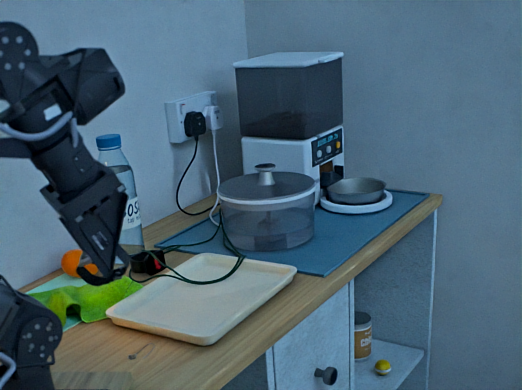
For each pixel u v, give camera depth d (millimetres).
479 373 1683
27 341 749
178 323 1041
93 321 1079
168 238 1379
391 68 1472
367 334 1647
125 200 754
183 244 1351
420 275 1616
